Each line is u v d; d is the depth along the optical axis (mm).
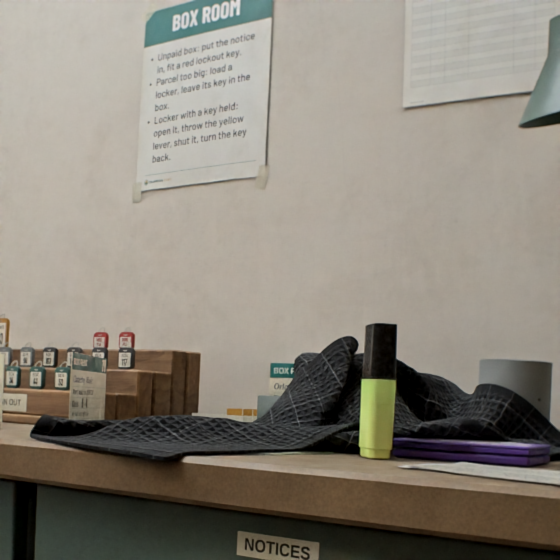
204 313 1383
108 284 1500
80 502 779
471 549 576
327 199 1261
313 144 1275
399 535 606
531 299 1091
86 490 777
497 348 1116
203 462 672
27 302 1615
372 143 1221
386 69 1209
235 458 689
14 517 830
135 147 1472
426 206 1174
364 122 1228
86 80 1542
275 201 1311
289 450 776
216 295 1370
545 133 1081
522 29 1094
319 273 1267
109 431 801
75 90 1557
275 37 1315
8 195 1653
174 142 1420
